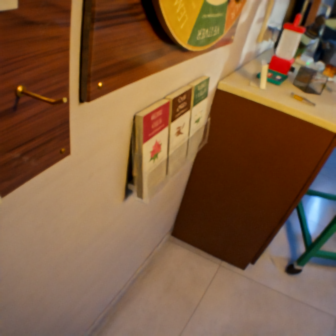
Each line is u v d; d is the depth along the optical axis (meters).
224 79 0.936
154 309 1.123
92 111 0.415
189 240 1.397
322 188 1.951
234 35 0.781
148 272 1.259
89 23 0.304
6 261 0.390
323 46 1.081
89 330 0.951
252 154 0.993
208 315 1.130
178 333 1.054
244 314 1.150
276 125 0.896
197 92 0.709
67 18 0.268
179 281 1.244
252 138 0.962
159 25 0.423
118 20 0.337
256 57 1.269
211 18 0.511
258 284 1.279
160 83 0.563
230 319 1.125
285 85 1.005
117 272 0.931
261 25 1.096
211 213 1.233
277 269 1.359
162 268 1.286
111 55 0.362
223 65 0.883
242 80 0.960
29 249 0.430
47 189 0.406
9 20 0.215
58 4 0.249
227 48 0.837
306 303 1.218
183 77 0.649
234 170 1.064
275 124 0.896
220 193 1.153
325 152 0.864
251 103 0.898
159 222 1.113
